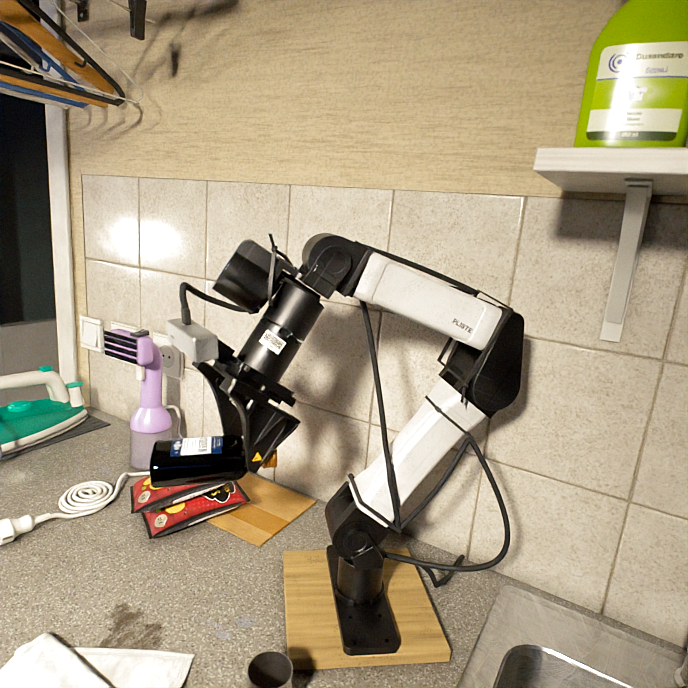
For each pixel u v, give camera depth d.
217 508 0.859
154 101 1.027
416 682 0.603
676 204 0.614
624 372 0.672
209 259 1.022
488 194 0.725
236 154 0.943
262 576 0.757
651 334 0.649
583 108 0.528
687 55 0.477
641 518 0.691
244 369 0.534
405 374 0.839
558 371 0.715
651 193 0.578
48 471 0.994
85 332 1.265
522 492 0.770
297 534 0.864
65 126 1.178
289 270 0.556
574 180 0.536
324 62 0.820
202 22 0.933
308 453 0.974
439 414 0.635
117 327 1.197
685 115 0.490
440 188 0.758
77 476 0.985
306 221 0.889
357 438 0.909
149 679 0.577
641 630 0.715
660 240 0.628
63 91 0.922
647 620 0.709
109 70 1.079
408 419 0.850
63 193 1.212
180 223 1.047
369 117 0.797
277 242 0.928
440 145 0.747
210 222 1.004
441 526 0.852
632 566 0.707
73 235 1.240
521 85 0.679
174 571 0.752
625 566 0.712
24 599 0.677
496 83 0.694
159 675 0.583
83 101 0.956
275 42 0.861
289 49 0.849
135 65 1.038
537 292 0.712
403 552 0.812
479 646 0.658
